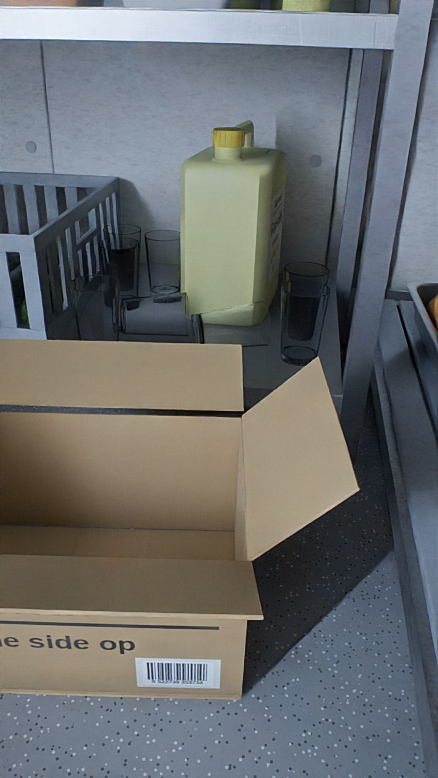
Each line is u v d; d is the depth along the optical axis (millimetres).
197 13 575
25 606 354
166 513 720
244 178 818
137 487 700
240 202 836
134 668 527
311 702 550
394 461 698
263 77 1004
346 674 576
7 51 1039
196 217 862
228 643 508
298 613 637
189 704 545
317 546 724
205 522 727
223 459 679
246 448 588
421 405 786
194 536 725
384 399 820
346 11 938
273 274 984
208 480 694
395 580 680
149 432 660
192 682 537
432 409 783
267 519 483
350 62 975
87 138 1096
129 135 1083
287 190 1091
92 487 701
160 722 530
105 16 588
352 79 985
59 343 718
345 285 1123
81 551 702
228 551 705
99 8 585
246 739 518
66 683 539
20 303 935
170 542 715
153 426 656
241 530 569
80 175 1093
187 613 351
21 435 664
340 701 551
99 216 1002
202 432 660
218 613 352
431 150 1022
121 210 1155
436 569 539
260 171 816
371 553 716
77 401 650
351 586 671
